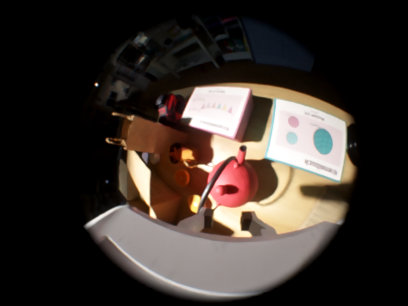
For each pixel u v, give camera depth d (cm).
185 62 157.0
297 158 14.7
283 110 16.4
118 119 122.5
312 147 13.0
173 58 157.6
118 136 128.7
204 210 9.1
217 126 24.2
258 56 82.6
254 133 27.6
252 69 101.6
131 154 35.1
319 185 16.0
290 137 15.7
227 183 18.3
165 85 221.4
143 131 24.1
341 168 8.5
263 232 5.3
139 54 157.2
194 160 33.7
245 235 25.2
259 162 26.3
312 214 14.6
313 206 15.9
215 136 34.1
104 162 250.4
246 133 28.8
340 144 8.8
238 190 17.7
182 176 36.2
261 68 94.6
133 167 33.1
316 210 14.2
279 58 68.6
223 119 23.6
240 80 110.7
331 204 11.6
